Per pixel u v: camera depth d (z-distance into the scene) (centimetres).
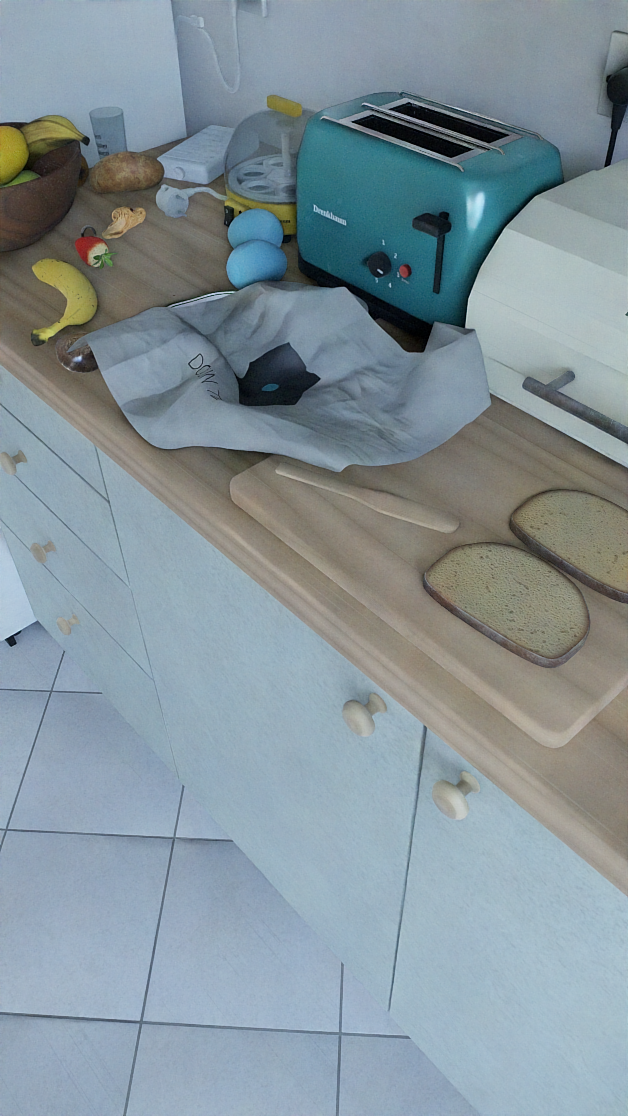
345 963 124.2
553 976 74.4
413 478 75.4
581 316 74.4
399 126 90.2
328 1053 126.1
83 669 162.1
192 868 146.6
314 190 94.2
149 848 149.3
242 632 90.0
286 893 129.9
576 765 57.3
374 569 67.8
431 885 85.1
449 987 95.8
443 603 64.5
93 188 122.5
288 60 124.8
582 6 88.9
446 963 92.8
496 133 88.2
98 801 155.8
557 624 62.2
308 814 103.2
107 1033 128.5
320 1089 122.8
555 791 56.0
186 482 78.4
